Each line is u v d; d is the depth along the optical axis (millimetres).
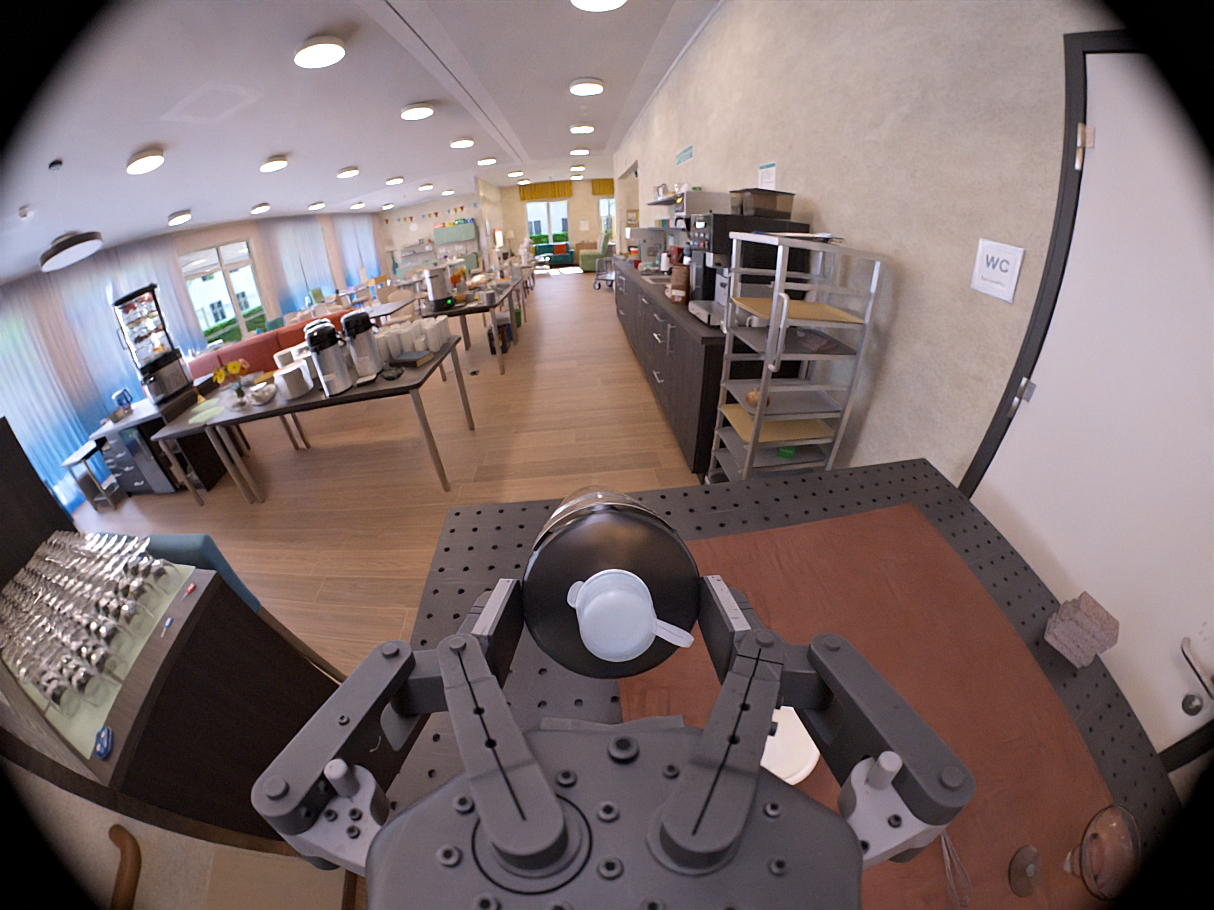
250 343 2838
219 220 4074
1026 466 616
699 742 54
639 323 3355
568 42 2066
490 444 2609
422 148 4702
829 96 989
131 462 1913
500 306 6409
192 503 2102
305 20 876
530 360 4024
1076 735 201
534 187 11256
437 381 3717
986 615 439
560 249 12311
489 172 8120
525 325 5375
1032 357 556
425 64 2019
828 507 724
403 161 5198
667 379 2465
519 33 1822
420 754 367
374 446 2682
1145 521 267
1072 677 277
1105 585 353
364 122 2907
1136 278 225
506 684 463
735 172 2052
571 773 52
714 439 1789
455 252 12359
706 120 2249
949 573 533
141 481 2053
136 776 184
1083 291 370
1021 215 472
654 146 3888
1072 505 471
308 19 880
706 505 756
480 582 615
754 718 58
